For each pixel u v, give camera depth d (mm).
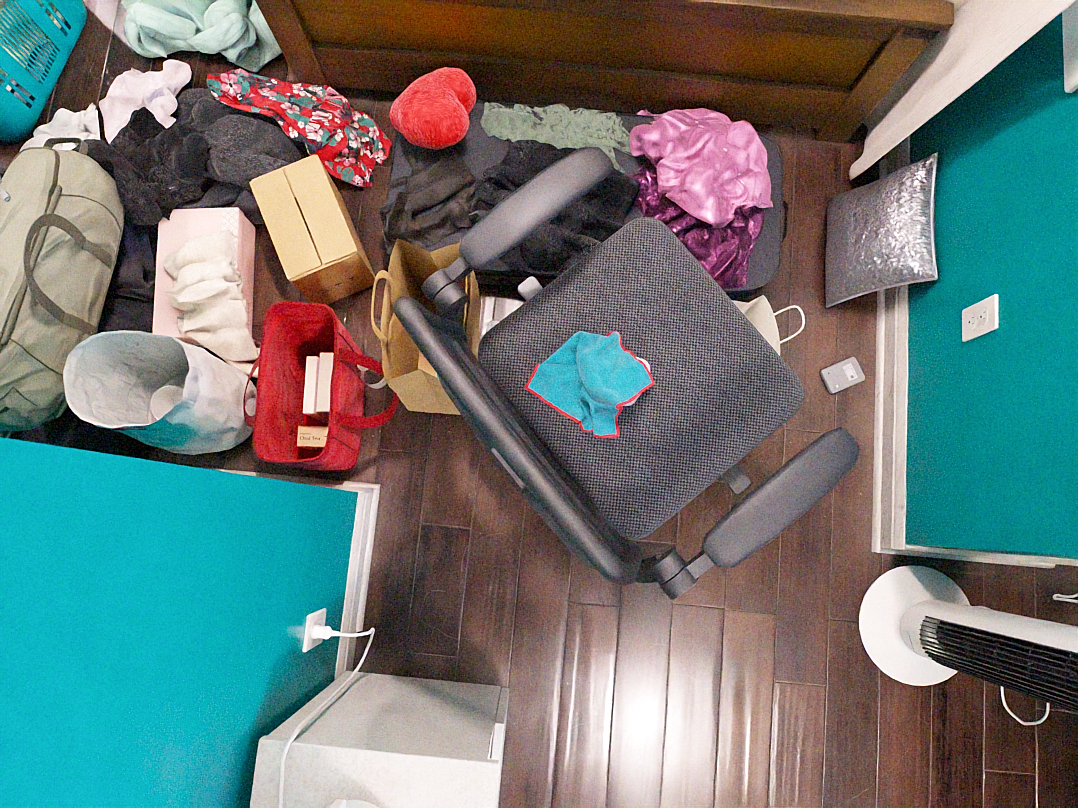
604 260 1384
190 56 1990
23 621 596
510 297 1883
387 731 1253
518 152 1750
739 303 1685
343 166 1869
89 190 1599
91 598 688
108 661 726
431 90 1660
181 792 915
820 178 1933
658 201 1753
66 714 665
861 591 1769
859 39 1571
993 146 1468
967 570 1776
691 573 1097
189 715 919
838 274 1794
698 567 1096
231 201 1824
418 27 1673
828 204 1880
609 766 1708
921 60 1624
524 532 1792
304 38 1719
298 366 1791
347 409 1630
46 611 624
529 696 1732
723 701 1730
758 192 1704
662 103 1854
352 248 1671
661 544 1787
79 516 659
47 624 627
